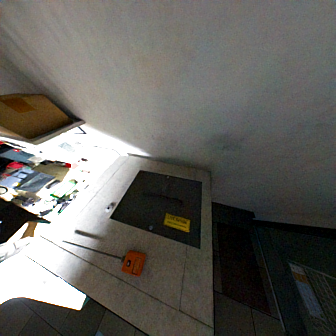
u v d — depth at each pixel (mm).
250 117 257
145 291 239
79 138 681
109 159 922
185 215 250
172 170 520
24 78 343
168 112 310
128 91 283
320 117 218
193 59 190
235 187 715
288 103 211
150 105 305
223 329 765
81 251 298
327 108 202
